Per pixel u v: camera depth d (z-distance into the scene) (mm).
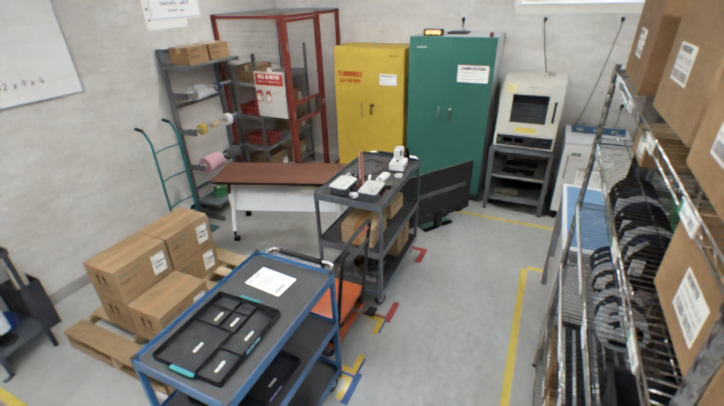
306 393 2179
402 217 3188
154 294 2646
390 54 4157
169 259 2826
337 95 4647
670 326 778
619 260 991
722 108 662
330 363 2352
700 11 909
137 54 3421
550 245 3026
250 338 1637
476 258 3538
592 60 3805
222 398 1403
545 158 4403
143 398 2402
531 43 3959
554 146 3965
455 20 4160
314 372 2298
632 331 790
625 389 985
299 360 1912
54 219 3051
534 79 3723
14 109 2694
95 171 3272
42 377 2558
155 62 3591
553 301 2243
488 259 3520
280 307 1799
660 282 872
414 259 3552
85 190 3226
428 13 4242
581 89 3954
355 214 2942
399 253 3356
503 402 2310
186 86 3947
